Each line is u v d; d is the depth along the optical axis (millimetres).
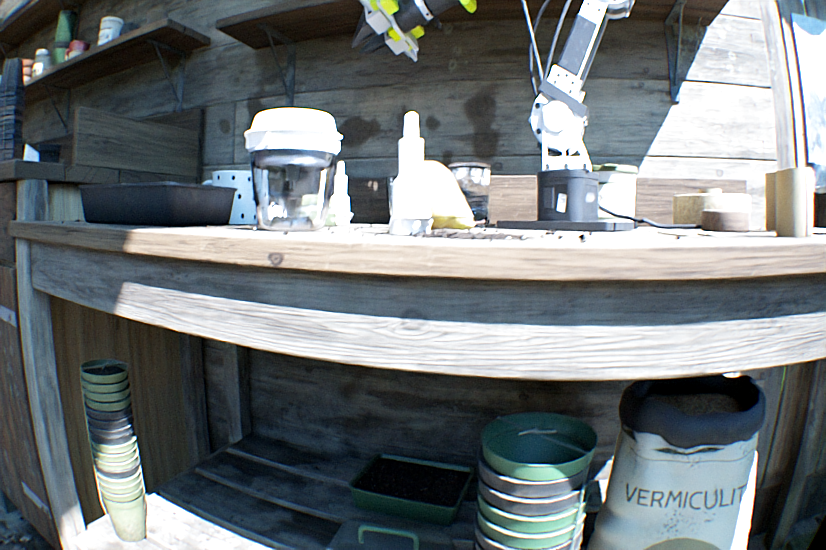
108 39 1302
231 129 1261
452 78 1059
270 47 1223
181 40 1227
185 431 1215
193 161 1242
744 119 818
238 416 1161
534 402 983
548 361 343
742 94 819
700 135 862
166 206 571
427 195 476
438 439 1056
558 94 678
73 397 841
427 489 870
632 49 917
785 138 841
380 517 838
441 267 353
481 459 456
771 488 799
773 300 274
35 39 1730
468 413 1034
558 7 913
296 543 735
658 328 313
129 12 1445
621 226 615
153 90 1377
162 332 1159
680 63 876
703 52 854
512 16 989
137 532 640
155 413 1104
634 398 539
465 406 1036
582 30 662
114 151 959
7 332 736
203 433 1239
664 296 312
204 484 894
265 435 1217
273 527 778
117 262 502
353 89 1140
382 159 1114
